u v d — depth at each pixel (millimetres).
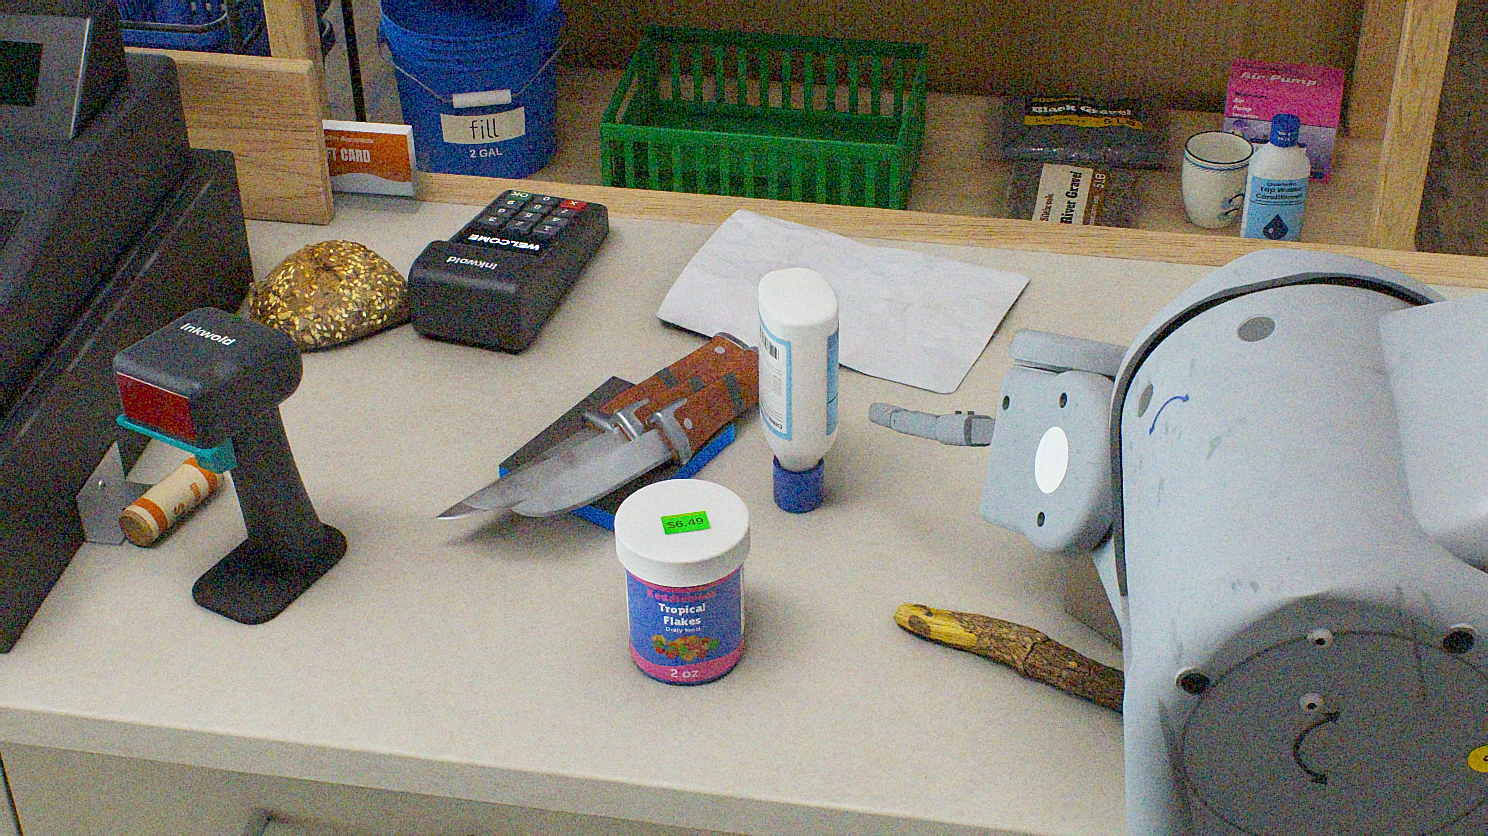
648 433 1426
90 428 1398
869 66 3393
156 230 1494
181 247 1508
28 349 1352
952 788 1221
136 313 1448
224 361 1241
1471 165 3566
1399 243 2782
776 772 1233
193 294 1534
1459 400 577
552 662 1308
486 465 1463
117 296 1429
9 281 1333
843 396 1519
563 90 3390
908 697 1280
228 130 1675
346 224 1712
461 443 1483
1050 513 1014
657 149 3018
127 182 1464
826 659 1307
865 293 1603
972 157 3205
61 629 1339
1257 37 3253
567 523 1413
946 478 1444
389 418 1507
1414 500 562
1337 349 603
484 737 1259
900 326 1561
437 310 1558
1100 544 1008
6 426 1317
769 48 3228
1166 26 3269
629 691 1287
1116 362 1071
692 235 1691
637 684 1292
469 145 3118
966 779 1226
